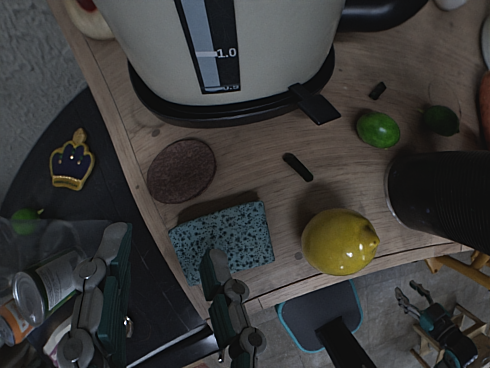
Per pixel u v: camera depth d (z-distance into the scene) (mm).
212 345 305
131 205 130
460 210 80
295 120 84
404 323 1522
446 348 363
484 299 1555
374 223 171
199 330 293
